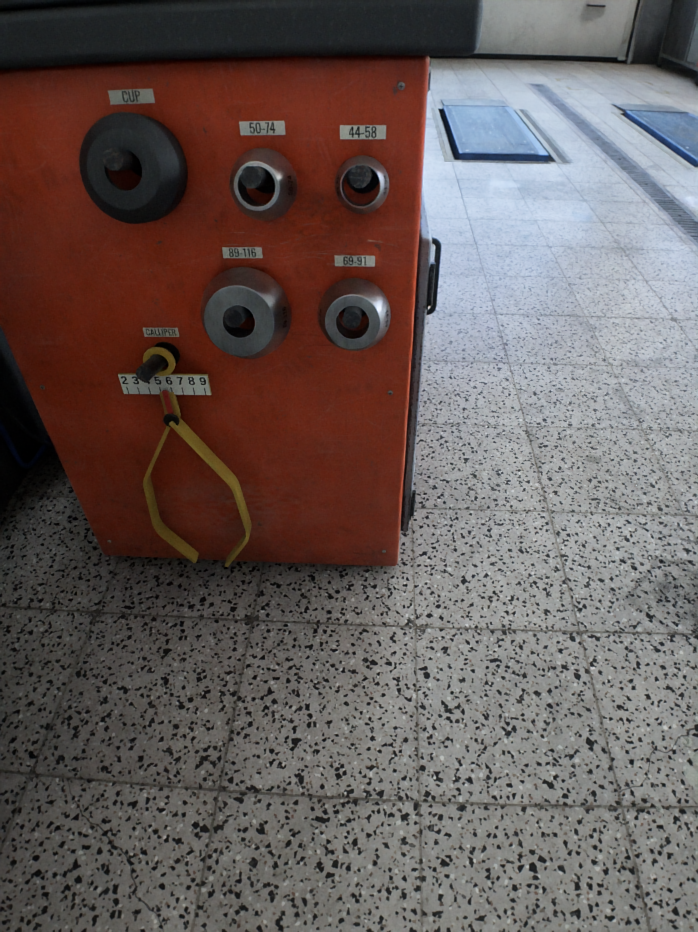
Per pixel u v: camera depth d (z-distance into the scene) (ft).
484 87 16.809
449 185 9.731
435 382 5.396
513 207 8.905
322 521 3.447
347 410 2.890
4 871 2.542
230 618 3.561
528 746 2.961
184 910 2.445
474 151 11.023
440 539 4.005
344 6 1.720
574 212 8.746
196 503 3.403
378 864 2.578
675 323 6.192
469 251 7.634
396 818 2.722
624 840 2.619
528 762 2.901
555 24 20.475
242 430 3.013
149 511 3.272
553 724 3.043
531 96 15.782
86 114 2.044
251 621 3.544
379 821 2.713
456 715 3.093
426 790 2.814
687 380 5.389
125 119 1.921
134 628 3.512
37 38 1.803
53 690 3.213
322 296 2.419
